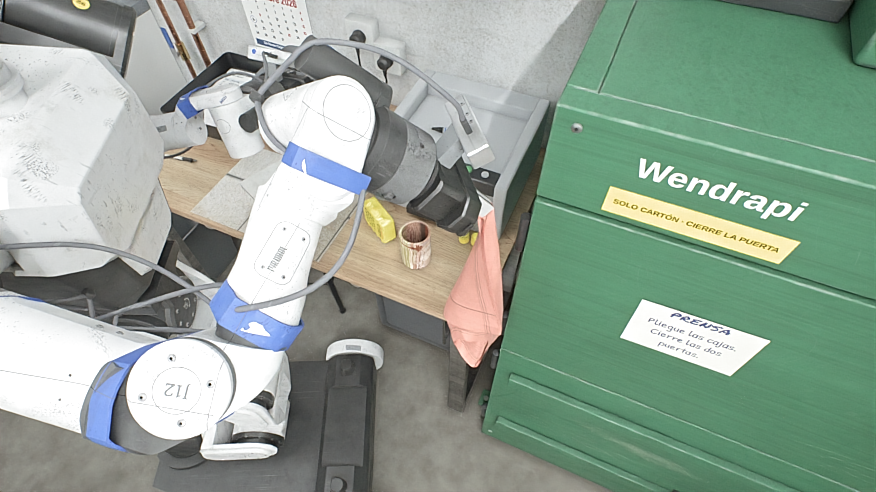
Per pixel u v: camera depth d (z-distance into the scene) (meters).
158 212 0.692
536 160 1.364
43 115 0.503
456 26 1.221
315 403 1.546
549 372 1.072
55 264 0.518
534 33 1.150
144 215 0.653
